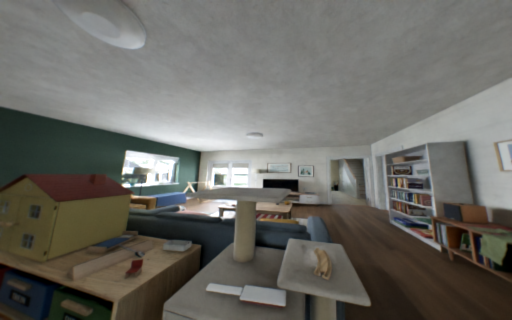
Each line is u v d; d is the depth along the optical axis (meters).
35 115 1.957
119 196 0.867
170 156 3.911
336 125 2.294
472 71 1.094
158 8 0.696
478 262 1.045
